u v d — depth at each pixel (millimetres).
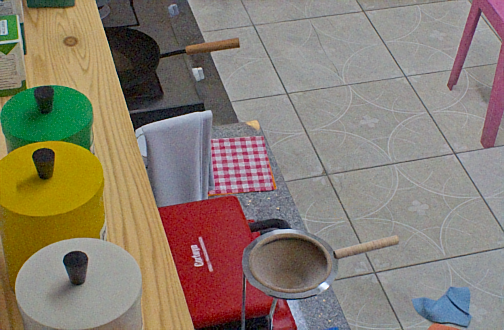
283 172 3610
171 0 2910
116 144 1343
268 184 2196
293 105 3893
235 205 1974
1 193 1058
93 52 1494
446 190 3560
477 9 3711
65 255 957
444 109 3895
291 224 2113
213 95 2591
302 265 1562
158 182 2016
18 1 1426
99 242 1011
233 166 2236
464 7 4426
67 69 1462
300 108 3877
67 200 1052
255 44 4178
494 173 3631
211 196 2169
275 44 4182
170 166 2013
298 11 4367
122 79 2432
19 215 1041
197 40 2767
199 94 2462
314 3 4417
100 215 1096
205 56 2713
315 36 4232
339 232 3397
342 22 4314
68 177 1077
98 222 1094
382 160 3669
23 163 1092
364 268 3280
